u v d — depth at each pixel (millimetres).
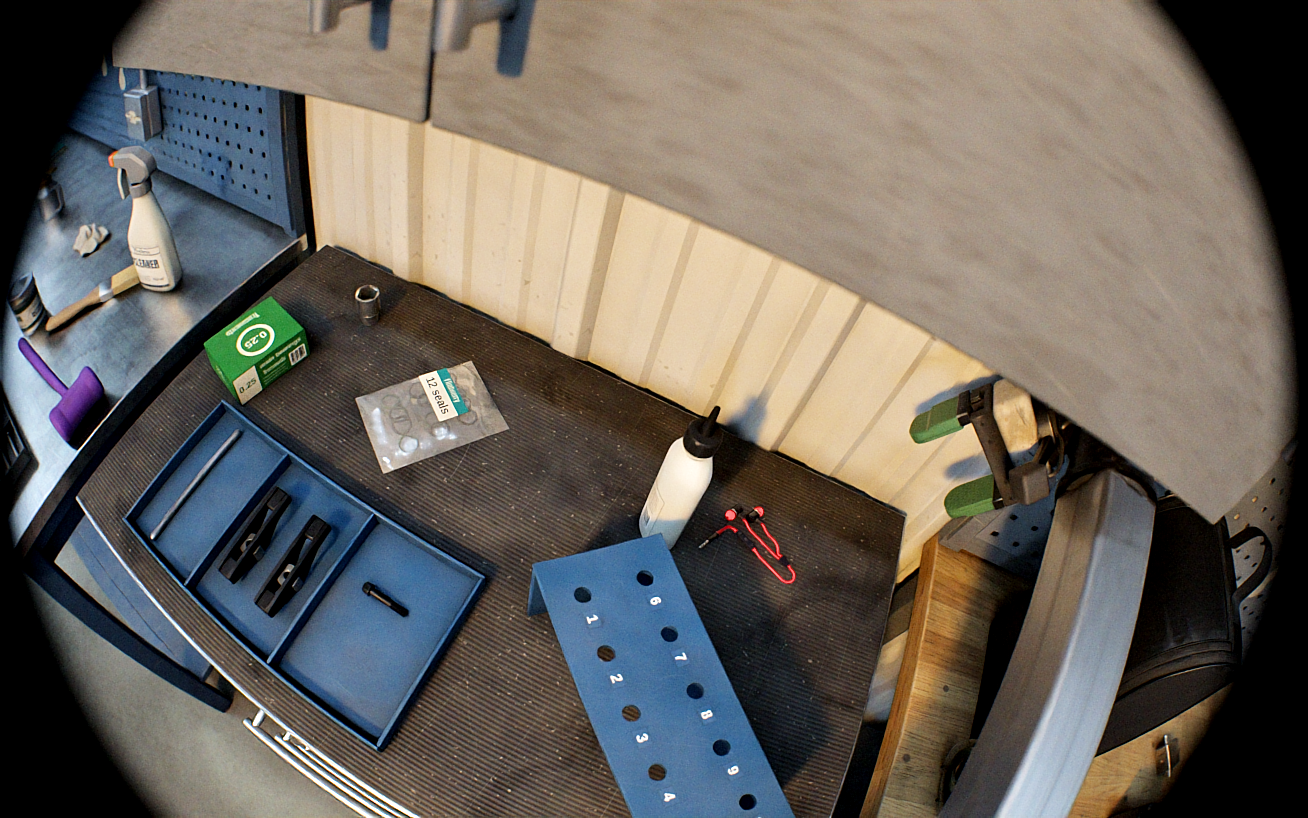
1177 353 164
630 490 648
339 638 463
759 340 656
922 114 163
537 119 219
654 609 451
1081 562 291
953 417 451
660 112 199
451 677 475
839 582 627
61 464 444
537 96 211
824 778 476
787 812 358
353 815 960
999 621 606
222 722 981
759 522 649
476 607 525
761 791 368
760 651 558
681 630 444
